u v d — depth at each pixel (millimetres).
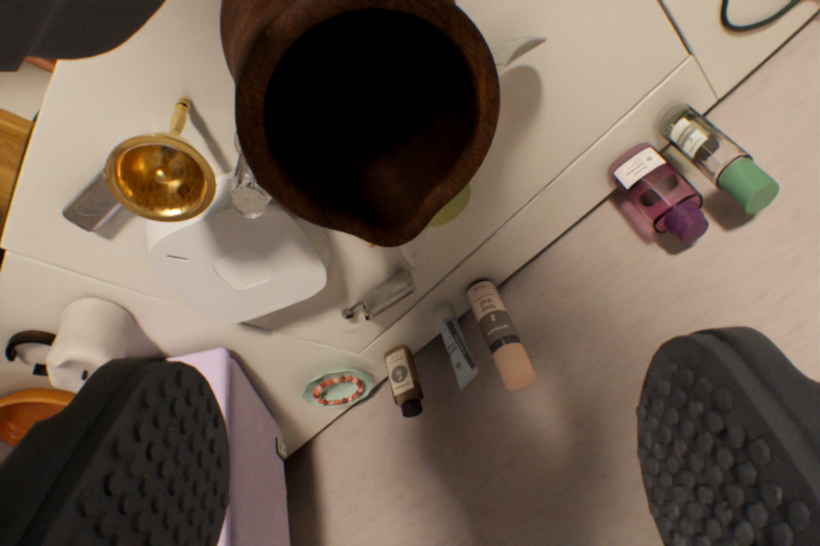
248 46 160
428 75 262
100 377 62
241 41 177
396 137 257
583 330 492
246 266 401
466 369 520
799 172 375
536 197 478
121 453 54
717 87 420
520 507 477
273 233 380
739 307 383
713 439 58
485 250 519
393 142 256
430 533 551
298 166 215
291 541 752
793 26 382
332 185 223
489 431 538
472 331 609
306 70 310
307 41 305
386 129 269
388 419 674
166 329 496
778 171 389
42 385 518
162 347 517
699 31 371
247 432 527
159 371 66
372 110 293
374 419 697
